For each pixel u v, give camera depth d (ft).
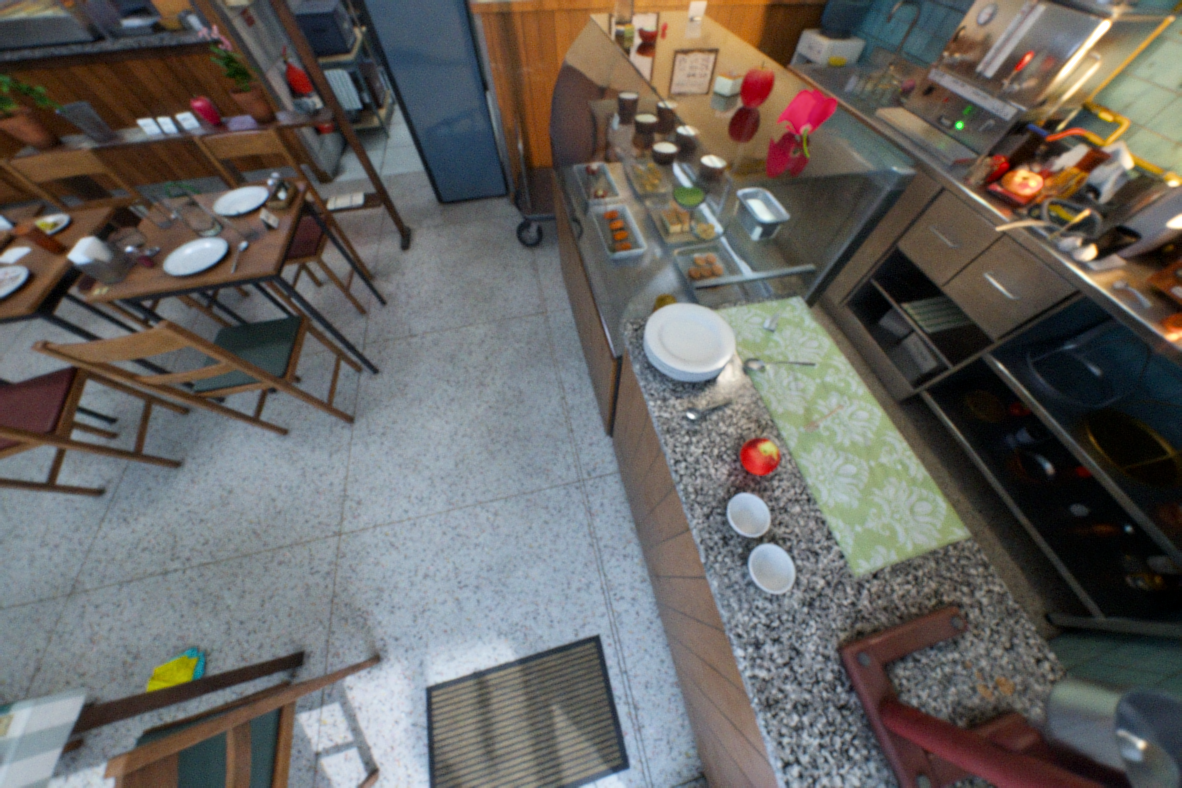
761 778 1.829
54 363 6.152
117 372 3.412
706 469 2.122
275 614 4.263
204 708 3.773
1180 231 3.361
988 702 1.557
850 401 2.386
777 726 1.512
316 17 8.303
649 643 4.213
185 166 8.388
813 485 2.076
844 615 1.736
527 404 5.886
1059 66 3.683
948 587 1.805
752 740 1.853
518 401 5.912
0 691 3.771
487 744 3.688
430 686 3.937
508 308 7.002
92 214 4.454
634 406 3.127
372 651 4.101
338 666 4.015
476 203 8.899
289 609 4.296
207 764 2.503
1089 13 3.412
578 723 3.798
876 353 6.255
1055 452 4.895
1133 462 3.696
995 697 1.566
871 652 1.592
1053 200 3.847
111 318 5.766
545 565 4.640
